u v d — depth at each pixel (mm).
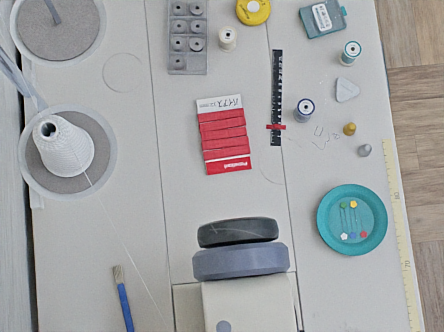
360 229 1036
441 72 1871
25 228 1034
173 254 1025
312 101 1032
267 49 1087
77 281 1013
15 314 932
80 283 1013
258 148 1058
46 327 1000
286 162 1056
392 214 1047
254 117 1067
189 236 1031
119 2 1093
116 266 1019
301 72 1083
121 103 1064
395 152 1064
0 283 876
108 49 1079
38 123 737
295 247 1033
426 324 1749
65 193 821
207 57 1082
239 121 1054
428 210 1802
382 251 1036
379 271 1031
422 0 1906
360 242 1031
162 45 1083
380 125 1071
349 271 1029
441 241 1788
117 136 1054
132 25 1087
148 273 1019
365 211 1041
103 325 1003
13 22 858
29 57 850
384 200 1050
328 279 1026
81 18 860
